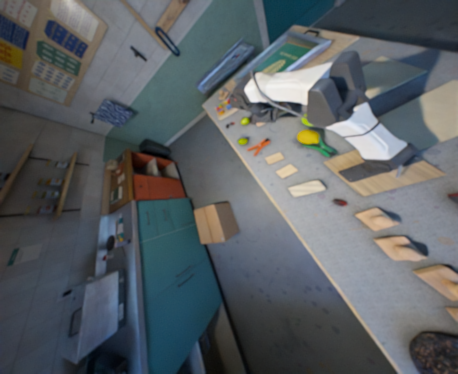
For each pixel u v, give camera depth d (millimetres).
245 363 1110
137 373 670
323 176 476
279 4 1388
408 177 360
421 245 328
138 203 1279
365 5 1364
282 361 1005
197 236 1558
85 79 1385
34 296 837
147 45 1300
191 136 2453
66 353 706
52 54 1149
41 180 1136
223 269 1448
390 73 440
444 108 358
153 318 842
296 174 527
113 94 1599
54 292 897
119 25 1130
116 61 1334
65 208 1214
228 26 1367
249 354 1127
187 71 1631
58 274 954
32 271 887
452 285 267
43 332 786
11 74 1178
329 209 443
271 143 622
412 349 288
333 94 203
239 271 1351
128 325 800
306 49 634
